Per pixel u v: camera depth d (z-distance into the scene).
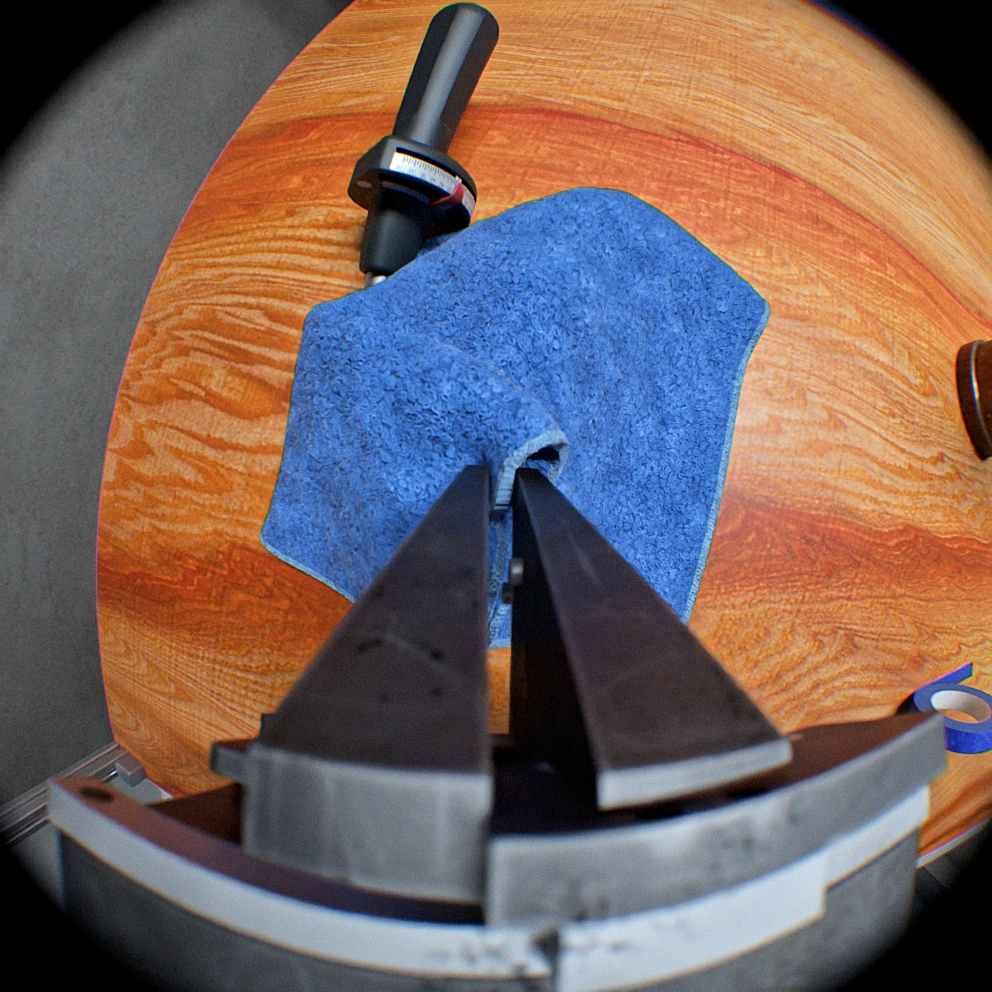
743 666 0.151
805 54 0.136
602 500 0.148
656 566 0.150
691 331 0.141
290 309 0.164
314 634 0.164
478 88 0.157
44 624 0.370
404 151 0.110
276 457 0.164
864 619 0.146
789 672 0.150
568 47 0.153
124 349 0.474
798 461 0.149
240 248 0.166
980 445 0.130
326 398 0.119
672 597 0.150
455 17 0.086
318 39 0.165
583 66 0.153
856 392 0.146
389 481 0.112
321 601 0.163
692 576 0.149
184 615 0.169
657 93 0.150
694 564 0.149
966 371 0.127
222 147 0.464
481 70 0.110
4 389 0.255
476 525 0.068
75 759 0.388
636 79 0.150
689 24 0.145
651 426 0.147
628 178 0.153
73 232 0.275
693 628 0.153
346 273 0.162
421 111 0.109
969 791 0.128
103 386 0.452
